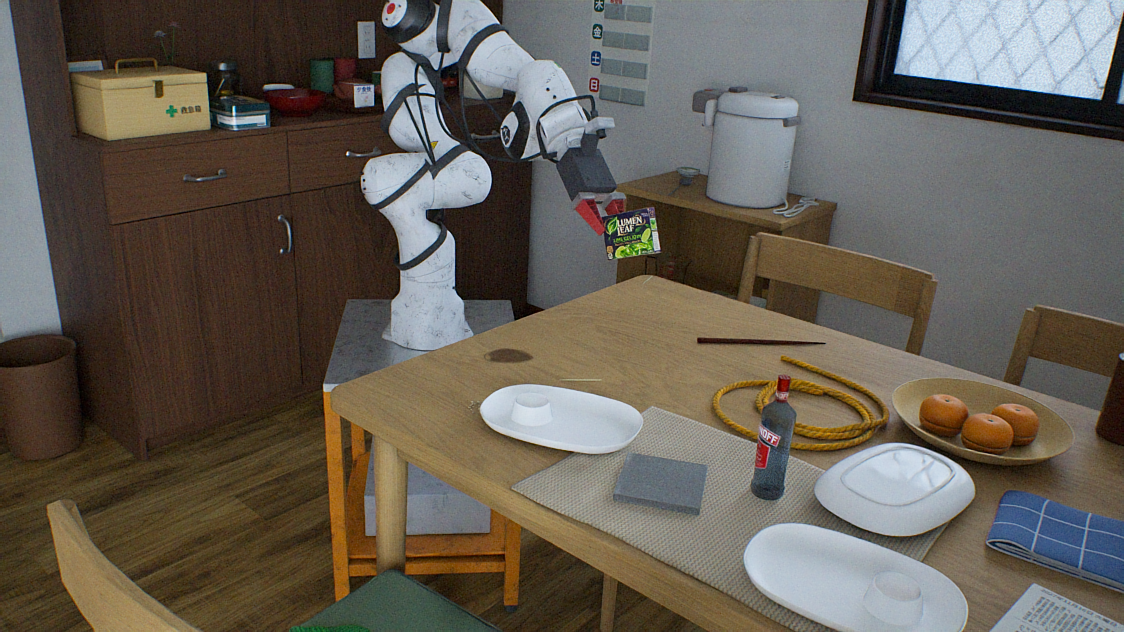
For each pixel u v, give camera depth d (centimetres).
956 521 104.4
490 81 171.4
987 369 237.1
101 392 244.5
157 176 216.7
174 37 253.4
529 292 344.4
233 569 197.9
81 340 244.7
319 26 288.1
